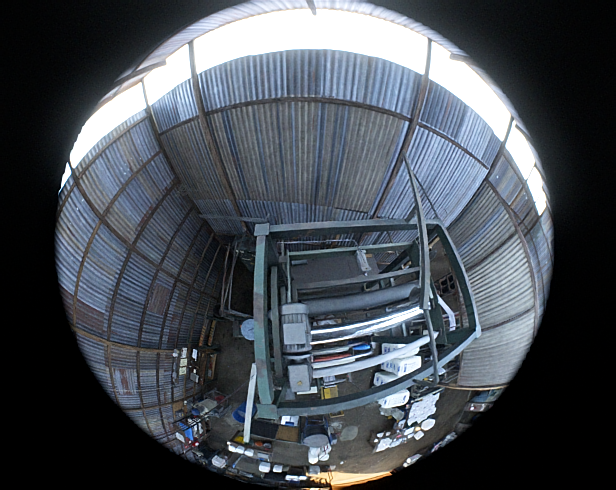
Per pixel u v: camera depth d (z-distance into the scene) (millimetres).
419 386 1962
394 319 836
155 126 1167
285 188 2355
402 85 781
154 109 900
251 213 3061
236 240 3528
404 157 1179
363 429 1811
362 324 840
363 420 2065
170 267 2379
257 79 974
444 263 4947
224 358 3250
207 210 3125
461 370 951
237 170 2127
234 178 2257
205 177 2238
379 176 1909
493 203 1063
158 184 1794
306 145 1702
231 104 1223
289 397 2671
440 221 949
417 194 813
